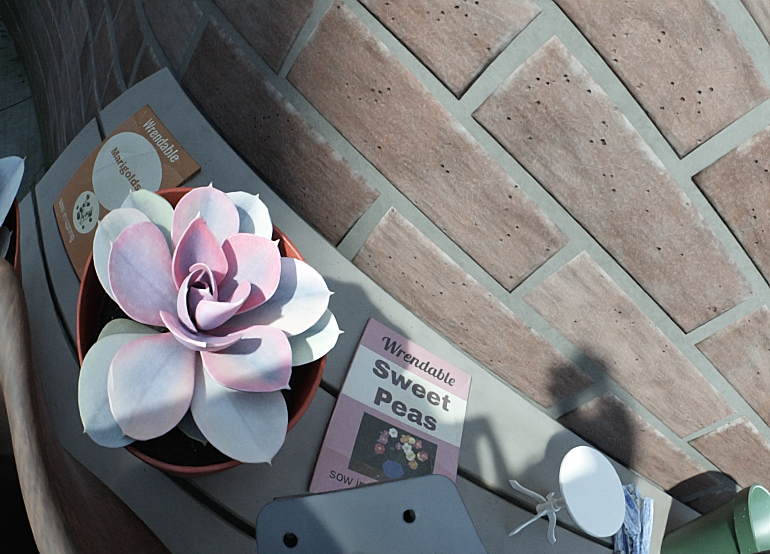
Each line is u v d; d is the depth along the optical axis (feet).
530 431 1.031
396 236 0.820
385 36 0.562
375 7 0.516
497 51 0.599
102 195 0.252
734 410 1.210
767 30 0.577
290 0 0.464
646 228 0.823
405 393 0.758
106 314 0.201
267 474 0.463
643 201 0.785
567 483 0.744
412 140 0.689
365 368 0.704
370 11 0.523
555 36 0.591
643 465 1.388
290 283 0.379
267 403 0.306
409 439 0.714
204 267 0.265
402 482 0.236
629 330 1.004
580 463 0.806
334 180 0.725
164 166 0.413
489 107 0.658
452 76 0.618
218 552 0.332
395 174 0.730
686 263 0.876
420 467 0.703
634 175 0.751
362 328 0.752
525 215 0.804
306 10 0.489
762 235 0.831
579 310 0.964
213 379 0.253
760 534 1.289
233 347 0.298
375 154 0.699
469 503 0.766
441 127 0.679
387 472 0.640
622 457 1.353
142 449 0.211
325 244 0.752
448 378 0.875
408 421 0.732
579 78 0.634
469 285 0.910
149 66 0.387
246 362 0.295
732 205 0.788
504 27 0.570
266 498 0.444
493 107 0.658
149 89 0.352
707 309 0.956
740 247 0.862
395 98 0.634
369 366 0.714
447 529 0.245
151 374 0.203
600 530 0.745
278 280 0.342
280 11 0.473
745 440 1.299
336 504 0.200
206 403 0.254
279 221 0.663
